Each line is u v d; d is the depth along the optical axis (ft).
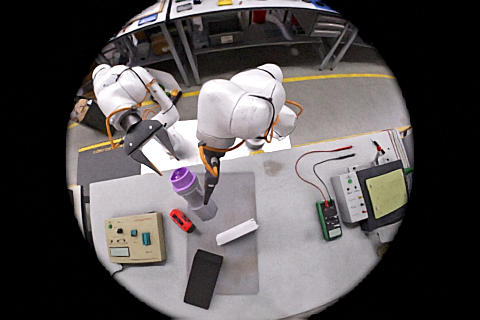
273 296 1.871
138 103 1.164
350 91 6.280
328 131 5.741
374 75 6.621
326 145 2.456
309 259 2.003
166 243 2.056
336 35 4.754
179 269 1.964
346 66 6.691
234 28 5.839
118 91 1.057
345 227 2.113
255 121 0.711
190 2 3.595
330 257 2.003
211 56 6.727
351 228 2.107
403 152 2.428
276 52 6.818
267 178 2.311
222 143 0.859
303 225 2.131
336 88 6.303
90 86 6.426
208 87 0.746
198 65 6.580
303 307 1.809
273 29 5.929
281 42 5.710
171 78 5.281
